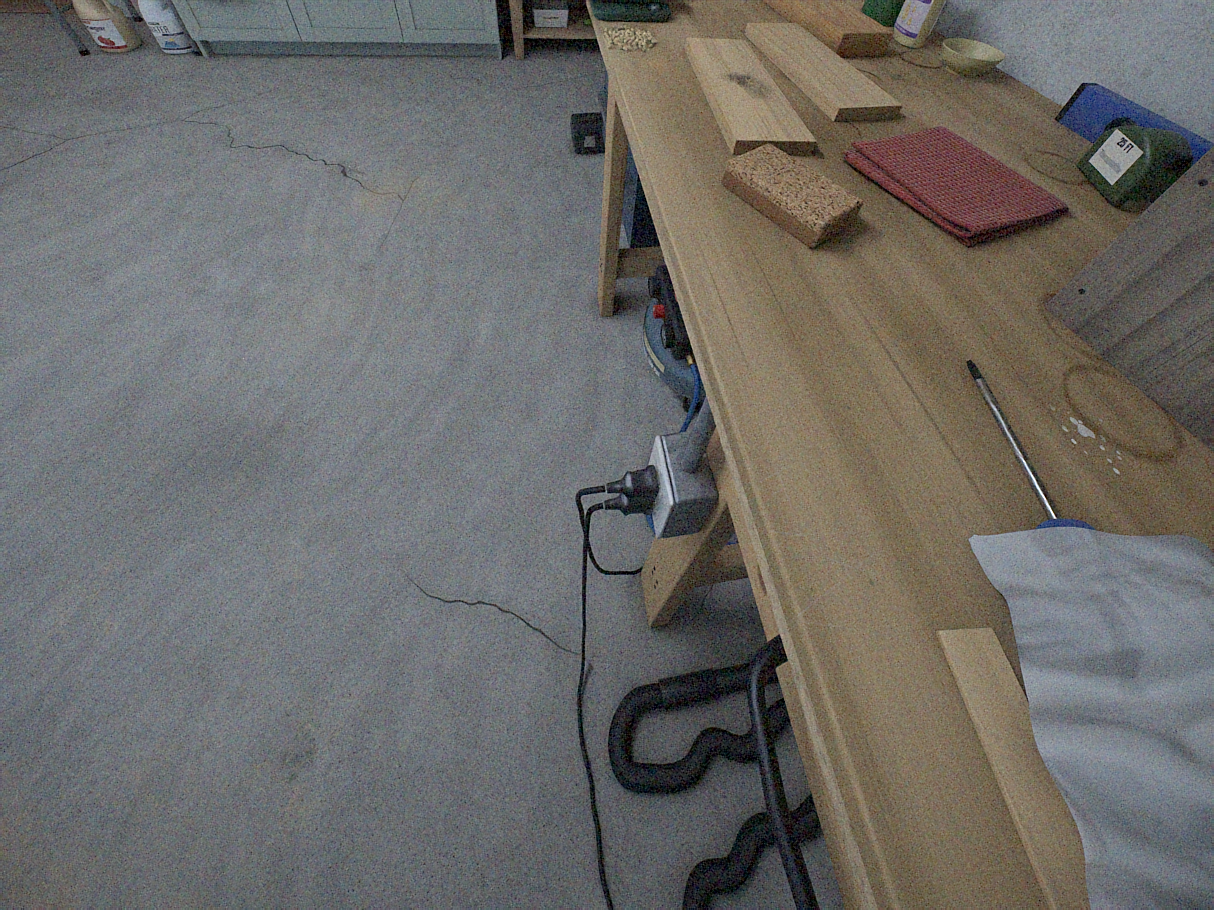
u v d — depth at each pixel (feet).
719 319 1.135
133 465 3.476
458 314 4.663
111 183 5.668
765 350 1.080
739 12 2.817
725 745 2.596
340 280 4.861
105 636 2.802
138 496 3.335
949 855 0.570
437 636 2.912
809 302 1.195
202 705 2.629
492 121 7.337
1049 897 0.547
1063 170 1.761
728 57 2.147
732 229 1.378
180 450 3.574
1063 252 1.414
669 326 3.579
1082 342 1.166
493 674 2.807
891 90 2.167
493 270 5.115
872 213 1.483
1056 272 1.346
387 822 2.385
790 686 1.037
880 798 0.599
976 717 0.652
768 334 1.113
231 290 4.671
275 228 5.329
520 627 2.973
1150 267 1.028
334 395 3.973
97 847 2.267
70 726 2.538
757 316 1.150
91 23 7.698
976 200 1.510
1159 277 1.016
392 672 2.782
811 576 0.767
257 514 3.310
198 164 6.048
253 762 2.494
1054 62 2.221
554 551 3.281
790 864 0.765
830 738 0.653
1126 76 1.953
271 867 2.263
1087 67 2.089
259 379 4.026
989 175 1.625
